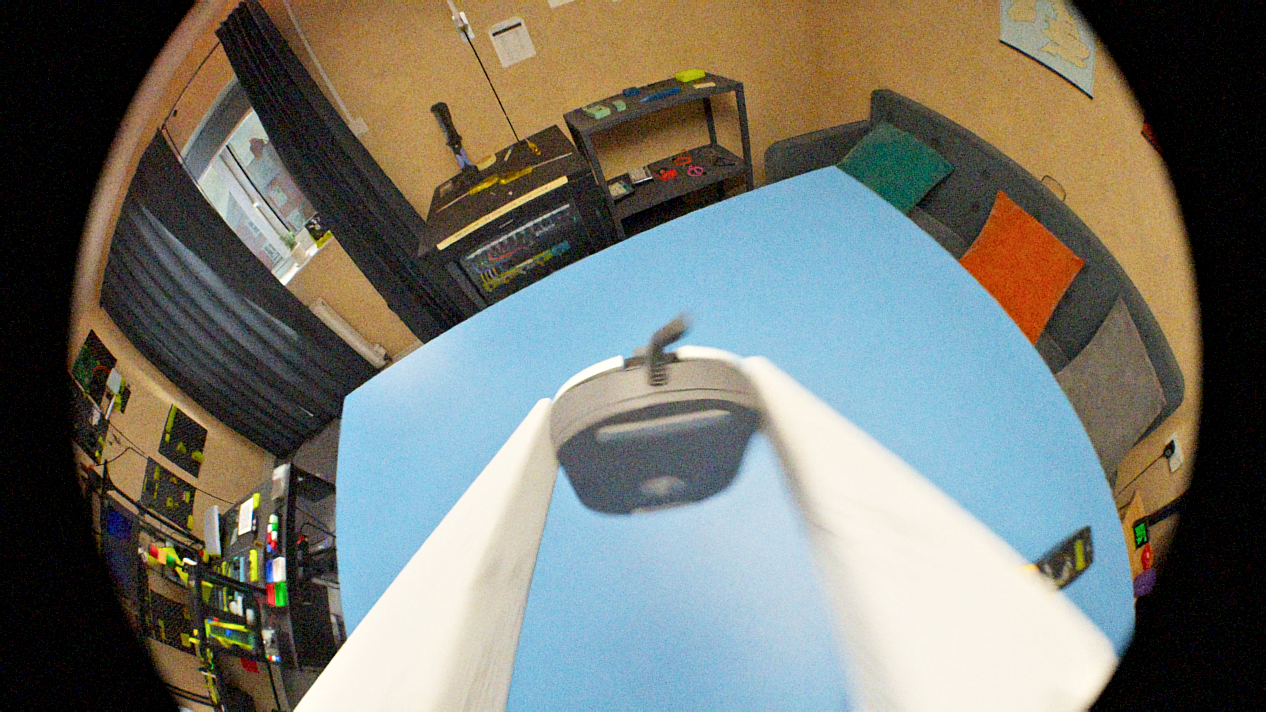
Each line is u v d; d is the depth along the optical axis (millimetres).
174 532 646
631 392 75
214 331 1053
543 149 1158
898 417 357
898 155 1027
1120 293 306
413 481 483
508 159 1208
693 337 494
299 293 1374
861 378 397
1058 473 223
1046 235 554
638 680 282
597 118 1158
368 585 398
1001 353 340
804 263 515
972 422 317
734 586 318
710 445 98
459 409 534
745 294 510
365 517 468
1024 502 236
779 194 620
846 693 215
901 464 328
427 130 1164
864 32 969
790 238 550
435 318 1777
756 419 88
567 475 102
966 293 405
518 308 621
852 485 53
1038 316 625
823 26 1160
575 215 1184
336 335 1568
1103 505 148
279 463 2013
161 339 755
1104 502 149
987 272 782
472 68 1039
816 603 283
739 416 85
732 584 320
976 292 399
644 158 1655
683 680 273
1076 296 530
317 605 757
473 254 1146
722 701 249
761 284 513
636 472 108
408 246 1419
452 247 999
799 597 292
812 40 1265
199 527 959
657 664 289
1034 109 433
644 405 73
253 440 1710
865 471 55
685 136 1618
